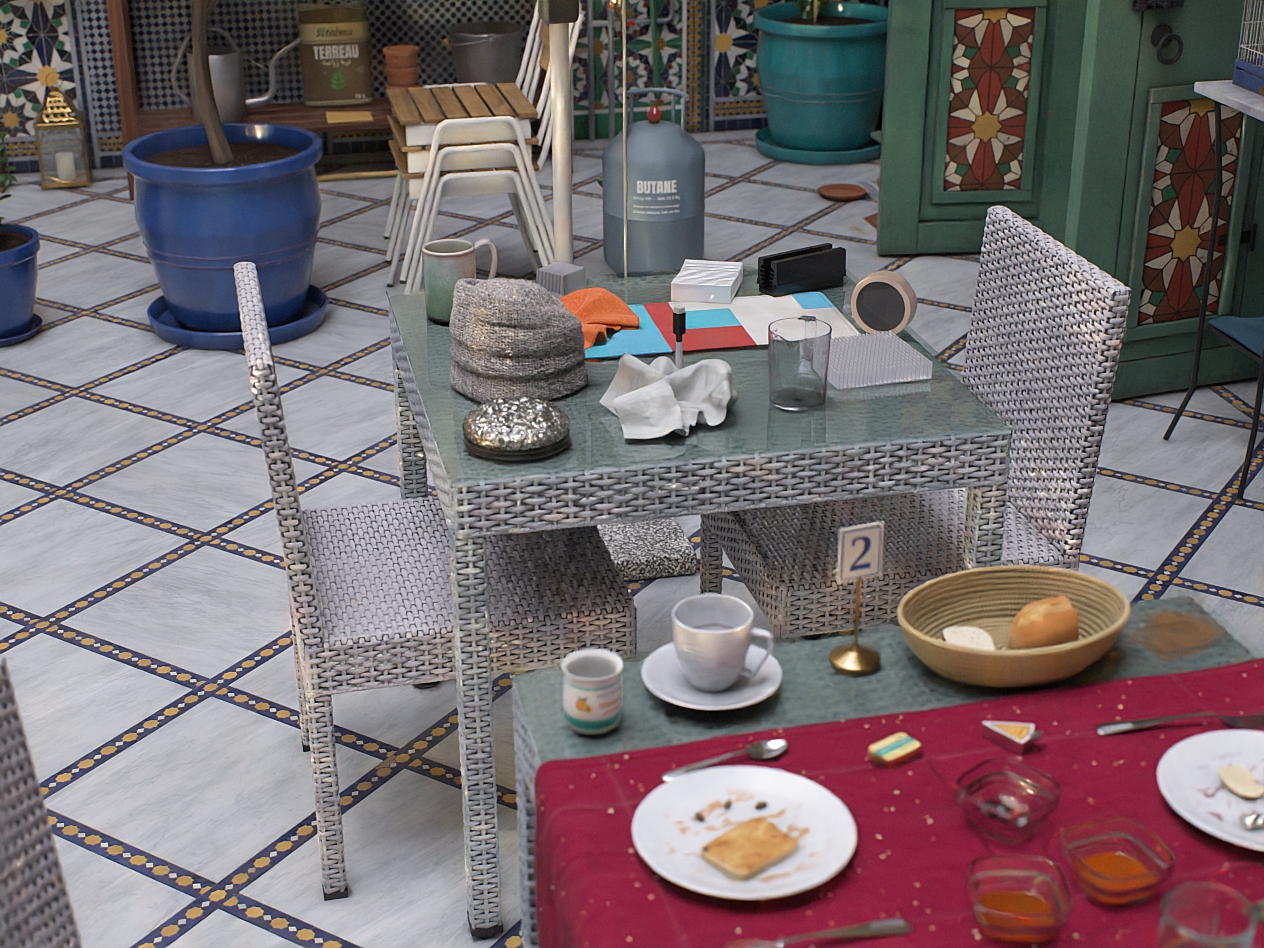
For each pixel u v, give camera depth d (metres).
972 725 1.858
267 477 4.269
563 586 2.799
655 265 5.334
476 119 4.951
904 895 1.607
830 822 1.683
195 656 3.512
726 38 7.137
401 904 2.815
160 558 3.892
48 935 1.800
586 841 1.672
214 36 6.715
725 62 7.175
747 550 2.952
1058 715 1.875
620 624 2.749
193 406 4.671
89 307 5.380
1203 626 2.043
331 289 5.519
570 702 1.837
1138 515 4.056
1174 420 4.392
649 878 1.630
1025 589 2.051
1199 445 4.409
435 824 3.006
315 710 2.690
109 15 6.157
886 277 2.863
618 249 5.358
